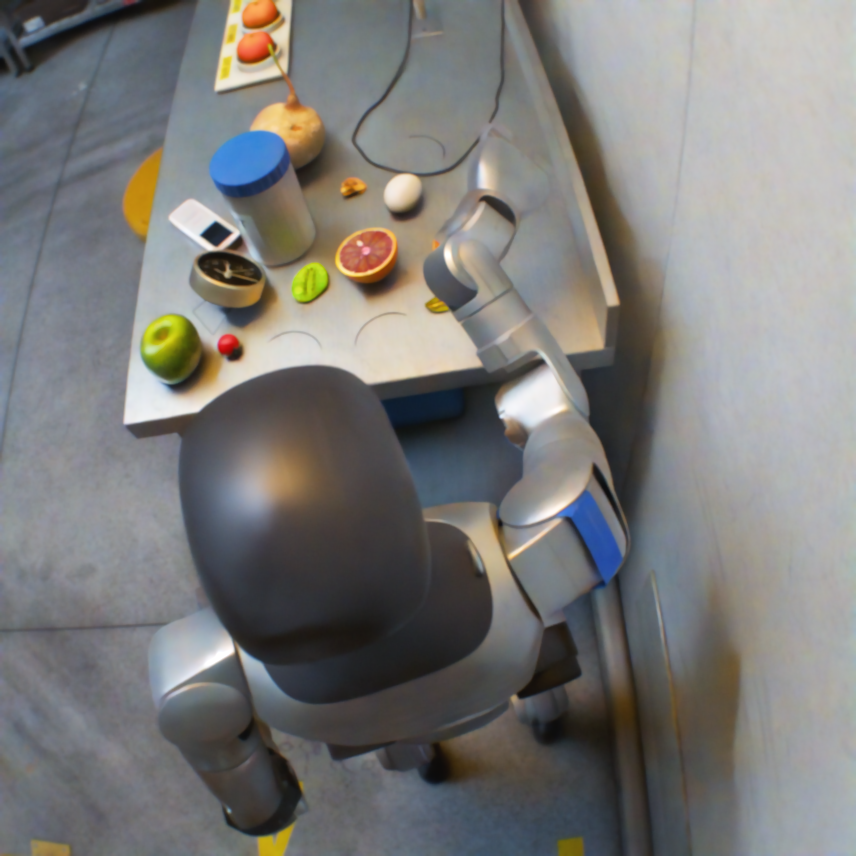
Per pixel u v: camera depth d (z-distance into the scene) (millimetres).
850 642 408
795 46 346
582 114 1052
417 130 1037
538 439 613
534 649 529
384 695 488
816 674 468
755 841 605
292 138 942
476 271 674
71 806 1525
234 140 861
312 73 1135
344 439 347
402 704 505
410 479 374
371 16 1191
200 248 998
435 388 888
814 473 456
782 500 525
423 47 1127
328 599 325
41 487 1915
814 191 381
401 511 347
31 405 2040
